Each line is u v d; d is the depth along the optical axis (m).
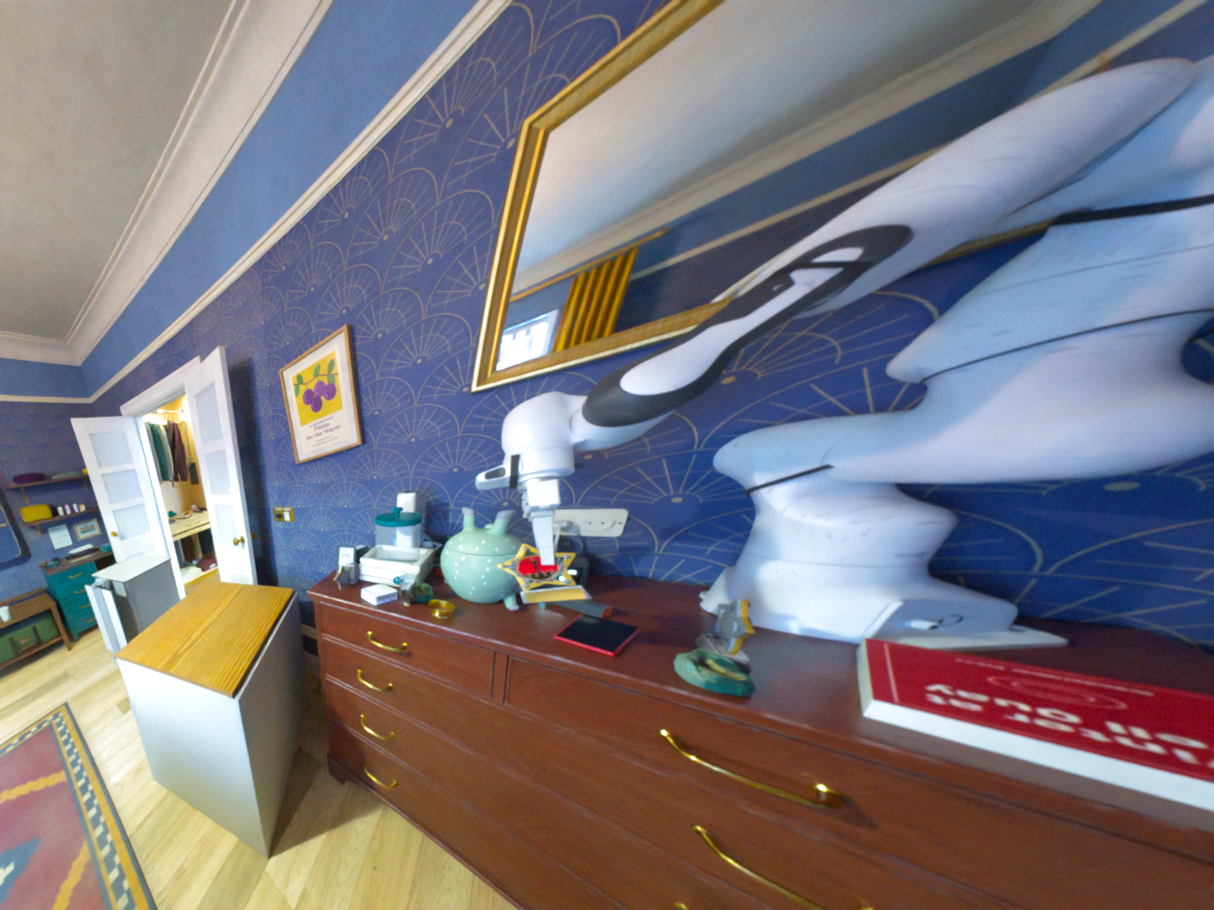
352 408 1.229
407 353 1.076
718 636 0.632
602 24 0.752
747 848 0.621
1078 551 0.651
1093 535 0.643
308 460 1.437
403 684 0.960
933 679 0.547
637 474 0.843
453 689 0.851
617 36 0.744
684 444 0.793
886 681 0.546
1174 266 0.509
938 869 0.527
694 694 0.571
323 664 1.189
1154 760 0.459
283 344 1.391
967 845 0.508
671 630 0.702
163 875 1.184
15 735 1.953
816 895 0.598
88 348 2.756
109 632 2.023
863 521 0.612
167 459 3.266
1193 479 0.608
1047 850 0.483
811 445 0.628
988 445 0.534
